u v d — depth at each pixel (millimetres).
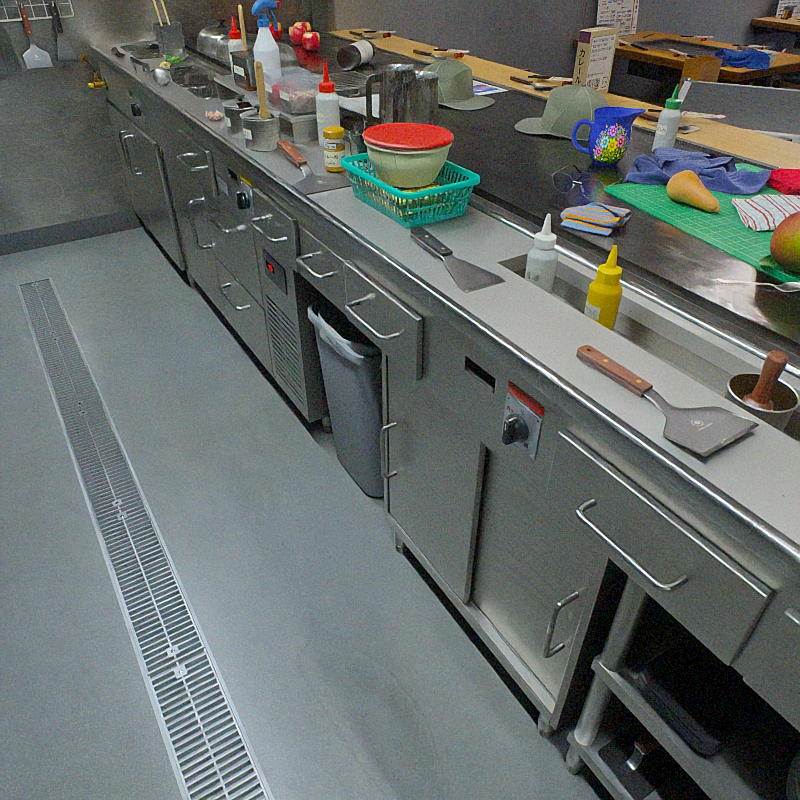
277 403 2237
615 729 1229
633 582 923
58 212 3198
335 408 1826
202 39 2815
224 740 1346
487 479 1220
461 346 1078
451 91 2061
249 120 1638
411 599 1609
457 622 1558
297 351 1869
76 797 1250
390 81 1710
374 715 1379
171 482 1930
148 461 2003
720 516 709
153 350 2499
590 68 2088
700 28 4638
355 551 1727
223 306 2458
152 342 2545
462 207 1358
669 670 1018
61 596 1612
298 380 1953
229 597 1611
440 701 1403
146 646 1545
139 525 1803
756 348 931
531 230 1264
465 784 1271
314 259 1488
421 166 1274
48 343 2549
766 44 5061
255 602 1600
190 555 1715
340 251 1366
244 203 1752
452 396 1157
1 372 2379
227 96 2151
